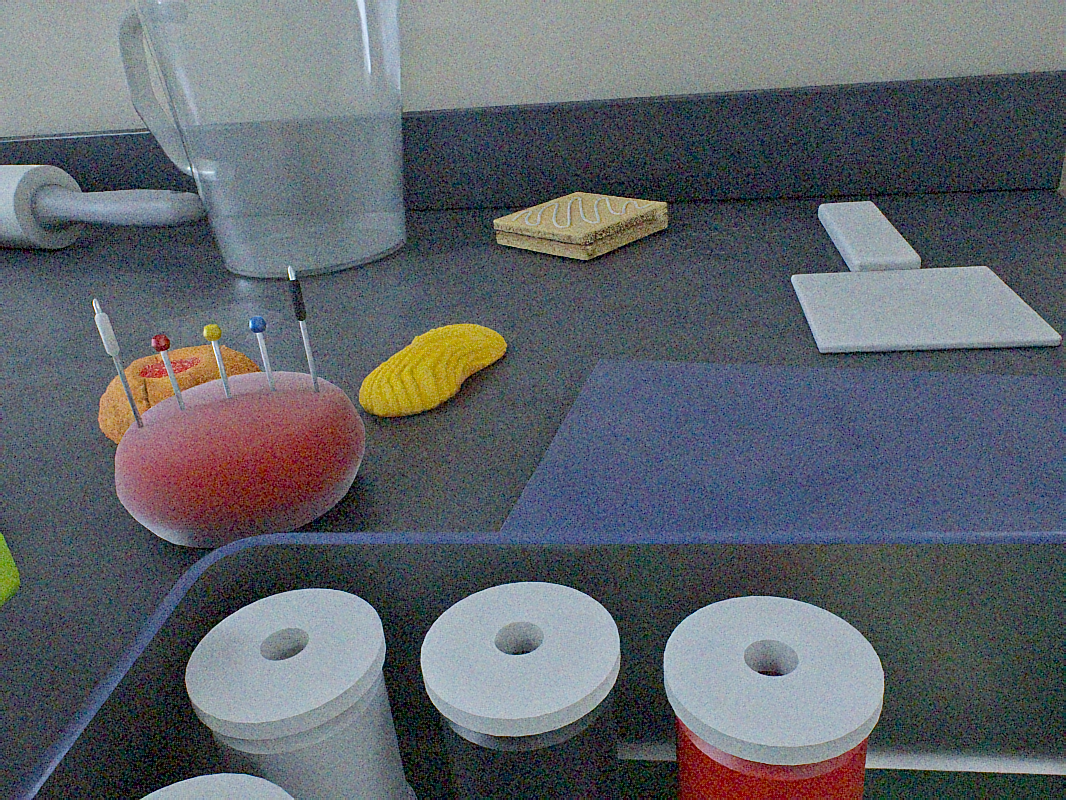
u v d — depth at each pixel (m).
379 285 0.439
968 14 0.470
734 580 0.142
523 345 0.351
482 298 0.407
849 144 0.496
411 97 0.558
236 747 0.122
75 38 0.592
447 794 0.155
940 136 0.484
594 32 0.516
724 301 0.375
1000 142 0.479
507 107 0.534
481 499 0.250
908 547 0.135
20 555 0.246
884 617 0.141
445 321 0.384
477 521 0.241
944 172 0.492
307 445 0.238
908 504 0.210
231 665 0.125
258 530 0.235
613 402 0.273
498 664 0.121
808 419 0.252
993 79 0.467
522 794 0.121
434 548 0.146
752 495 0.220
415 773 0.159
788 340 0.332
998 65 0.477
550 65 0.530
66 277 0.505
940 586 0.137
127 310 0.439
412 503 0.252
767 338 0.335
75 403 0.339
